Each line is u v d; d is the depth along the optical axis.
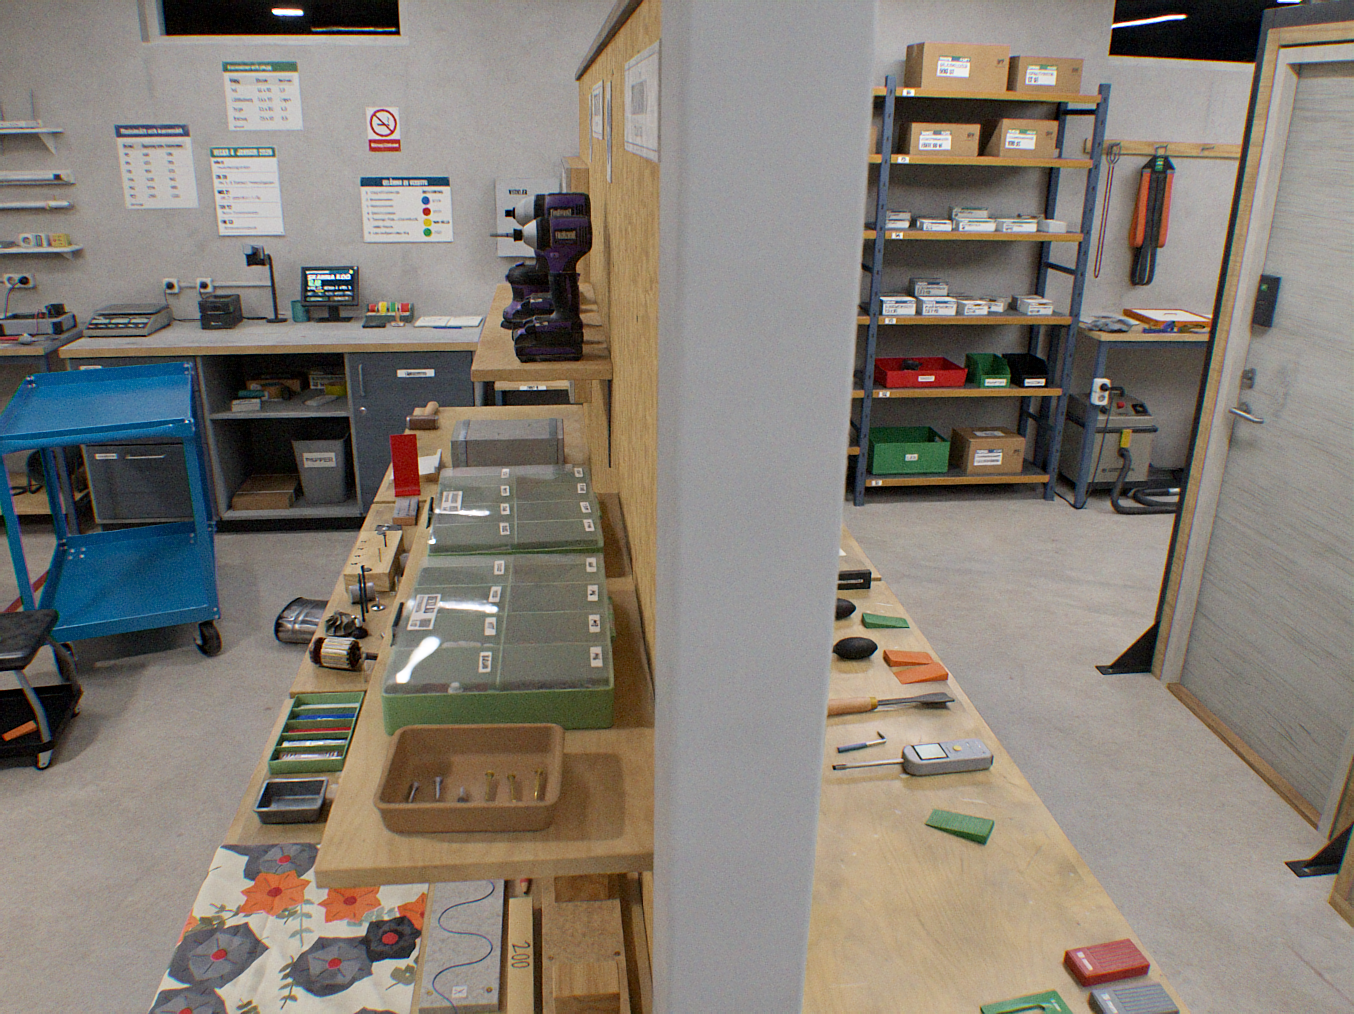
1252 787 3.054
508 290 2.441
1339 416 2.808
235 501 4.803
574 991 1.079
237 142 4.767
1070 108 5.136
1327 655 2.876
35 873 2.621
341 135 4.810
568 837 0.870
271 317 5.065
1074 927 1.308
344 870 0.828
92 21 4.516
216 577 3.855
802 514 0.599
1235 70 5.155
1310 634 2.944
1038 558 4.678
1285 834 2.844
